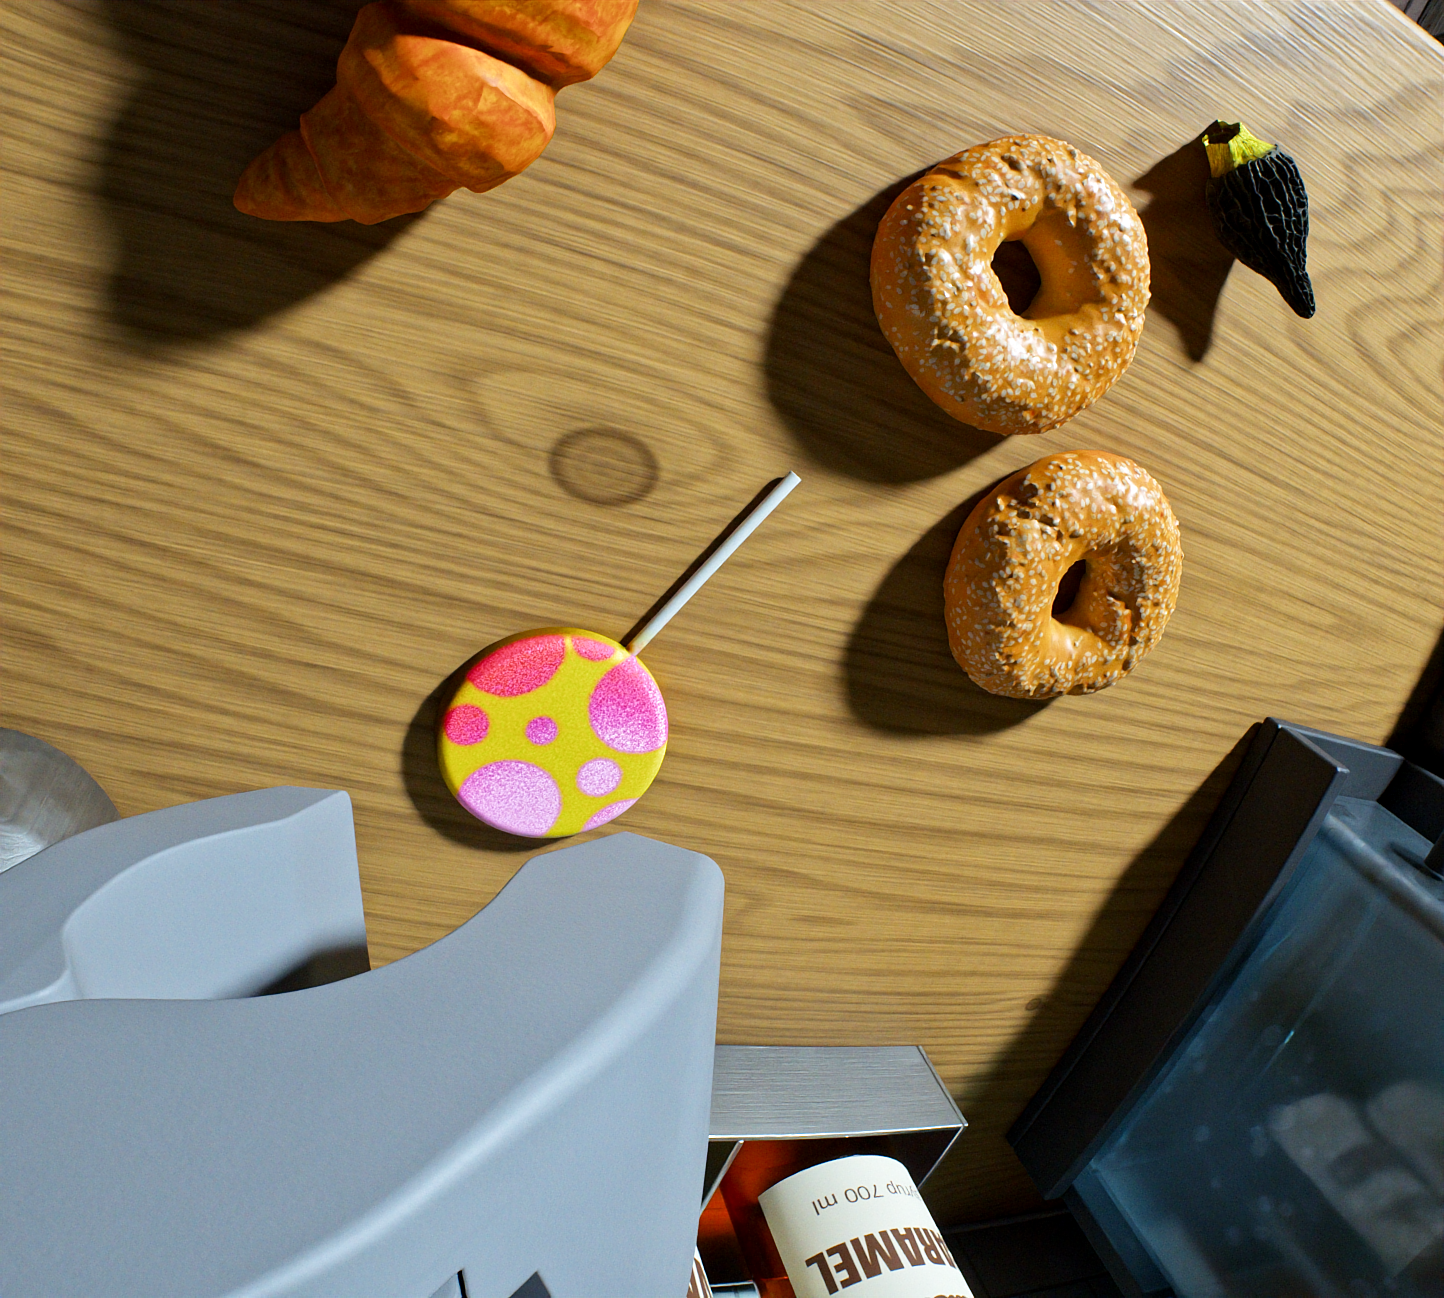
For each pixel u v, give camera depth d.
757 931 0.353
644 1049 0.092
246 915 0.128
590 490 0.269
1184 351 0.298
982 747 0.344
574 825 0.303
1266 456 0.325
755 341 0.263
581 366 0.254
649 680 0.290
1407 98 0.278
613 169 0.233
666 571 0.285
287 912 0.136
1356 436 0.334
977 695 0.333
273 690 0.268
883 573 0.303
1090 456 0.288
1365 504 0.350
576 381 0.255
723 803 0.324
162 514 0.239
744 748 0.317
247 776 0.277
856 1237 0.308
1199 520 0.328
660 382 0.261
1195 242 0.282
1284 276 0.271
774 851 0.339
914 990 0.391
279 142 0.191
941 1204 0.486
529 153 0.198
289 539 0.252
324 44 0.201
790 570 0.295
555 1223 0.081
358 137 0.187
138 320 0.217
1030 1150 0.444
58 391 0.217
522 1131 0.074
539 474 0.263
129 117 0.195
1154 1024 0.396
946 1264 0.304
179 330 0.221
